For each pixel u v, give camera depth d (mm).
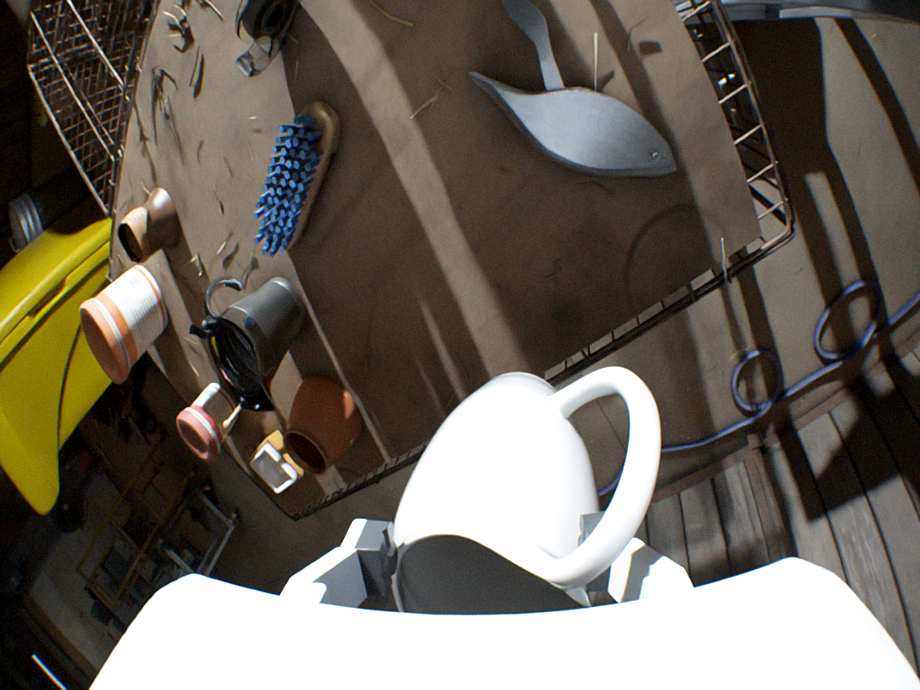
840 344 970
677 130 277
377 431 602
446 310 448
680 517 1392
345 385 564
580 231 357
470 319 446
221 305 548
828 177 731
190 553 5006
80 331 1043
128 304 507
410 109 332
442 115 329
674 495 1478
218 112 367
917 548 509
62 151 1395
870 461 813
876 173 631
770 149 260
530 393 186
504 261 396
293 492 814
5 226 1499
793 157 759
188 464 3047
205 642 66
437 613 180
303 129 320
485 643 70
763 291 1007
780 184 272
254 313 410
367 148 363
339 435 549
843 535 796
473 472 139
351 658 68
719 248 319
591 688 57
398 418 571
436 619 78
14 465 704
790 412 1194
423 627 75
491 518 127
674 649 59
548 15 258
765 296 1013
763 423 1263
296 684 61
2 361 638
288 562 3500
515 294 414
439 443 166
